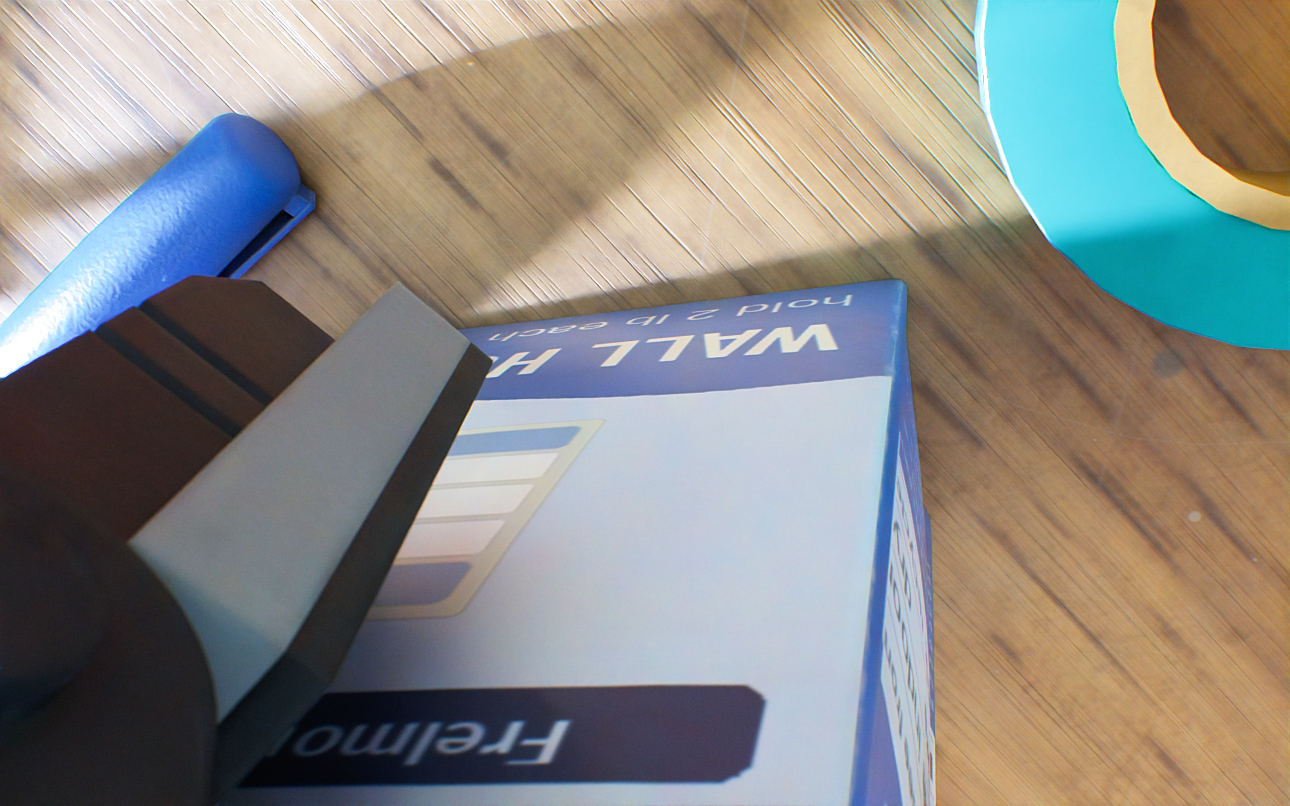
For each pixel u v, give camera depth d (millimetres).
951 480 138
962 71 122
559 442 89
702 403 93
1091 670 143
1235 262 107
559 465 84
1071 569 139
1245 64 117
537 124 134
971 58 122
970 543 141
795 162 129
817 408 89
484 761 51
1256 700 140
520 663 58
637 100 131
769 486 75
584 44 130
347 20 135
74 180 149
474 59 133
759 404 91
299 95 139
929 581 121
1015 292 129
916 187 128
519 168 136
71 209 151
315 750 54
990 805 153
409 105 136
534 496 79
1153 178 106
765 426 86
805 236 132
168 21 139
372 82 136
